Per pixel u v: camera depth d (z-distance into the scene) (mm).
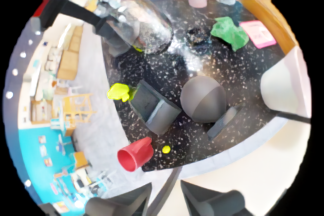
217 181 188
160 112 234
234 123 199
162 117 234
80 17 122
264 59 133
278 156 68
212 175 229
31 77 1433
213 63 221
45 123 2132
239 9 128
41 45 1856
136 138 342
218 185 169
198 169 937
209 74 228
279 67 61
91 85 1961
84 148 2417
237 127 194
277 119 461
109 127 1616
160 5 284
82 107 2262
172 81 277
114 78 394
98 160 1972
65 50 2210
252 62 161
